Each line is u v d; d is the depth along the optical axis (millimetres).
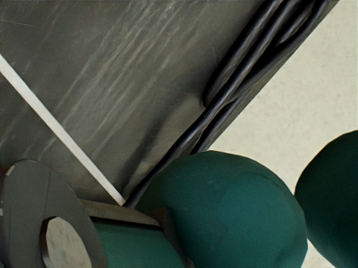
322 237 127
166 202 106
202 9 440
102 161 464
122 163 487
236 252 101
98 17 367
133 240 91
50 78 369
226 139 585
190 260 102
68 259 75
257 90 587
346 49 591
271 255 102
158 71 446
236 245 101
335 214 124
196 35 454
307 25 546
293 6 512
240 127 586
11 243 68
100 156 458
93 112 419
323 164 128
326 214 126
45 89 371
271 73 587
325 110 579
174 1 411
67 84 383
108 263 82
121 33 391
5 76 343
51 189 78
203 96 517
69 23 353
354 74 584
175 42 440
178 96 487
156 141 505
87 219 82
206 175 106
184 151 552
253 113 588
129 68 419
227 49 499
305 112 581
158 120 487
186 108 508
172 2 410
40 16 334
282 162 572
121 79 420
